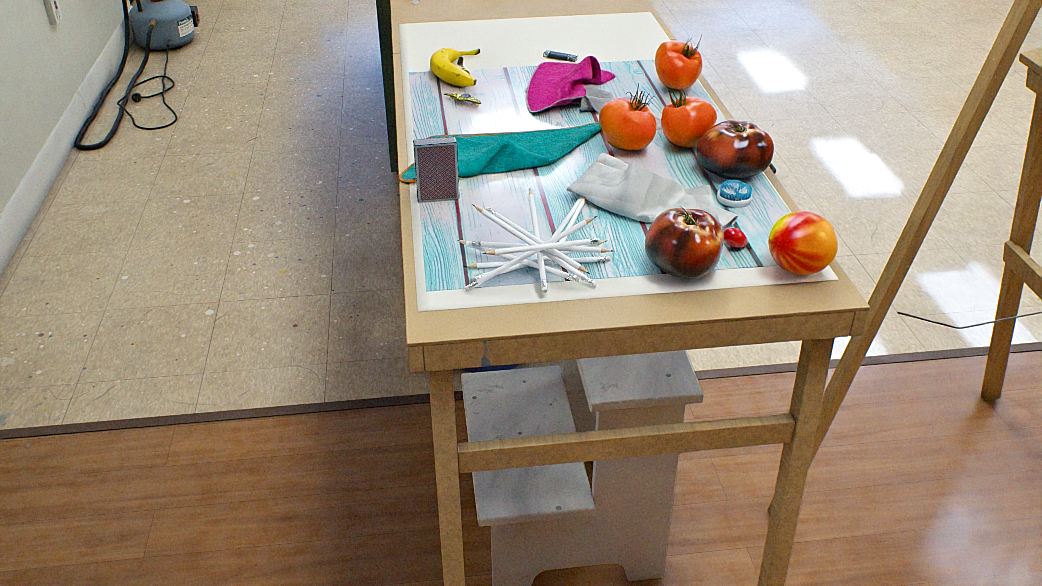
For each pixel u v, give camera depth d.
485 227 1.309
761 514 2.003
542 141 1.512
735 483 2.075
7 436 2.203
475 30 1.932
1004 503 2.024
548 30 1.930
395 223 2.970
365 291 2.672
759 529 1.971
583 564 1.819
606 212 1.340
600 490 1.706
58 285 2.705
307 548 1.937
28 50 3.103
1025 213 1.903
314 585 1.863
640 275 1.213
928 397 2.299
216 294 2.664
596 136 1.535
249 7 4.619
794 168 3.250
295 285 2.698
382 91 3.795
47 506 2.032
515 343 1.122
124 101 3.690
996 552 1.919
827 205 3.046
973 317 2.559
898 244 1.640
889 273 1.658
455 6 2.053
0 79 2.872
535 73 1.739
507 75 1.741
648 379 1.597
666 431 1.267
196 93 3.789
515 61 1.797
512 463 1.262
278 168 3.270
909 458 2.134
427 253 1.257
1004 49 1.425
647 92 1.675
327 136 3.470
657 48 1.847
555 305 1.162
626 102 1.467
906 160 3.293
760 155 1.372
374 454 2.153
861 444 2.170
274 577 1.879
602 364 1.630
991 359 2.196
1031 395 2.303
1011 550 1.923
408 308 1.159
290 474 2.104
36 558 1.920
